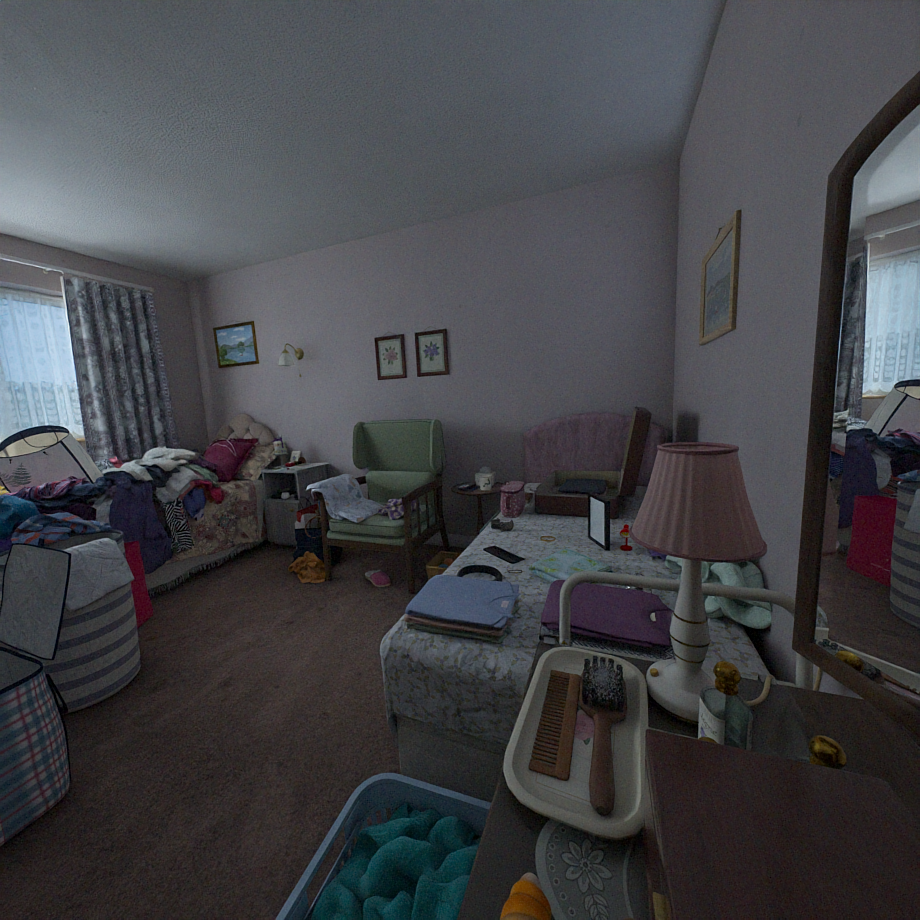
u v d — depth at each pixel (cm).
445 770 102.0
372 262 301.1
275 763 128.6
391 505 250.2
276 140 186.9
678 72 159.3
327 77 152.8
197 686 166.9
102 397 303.0
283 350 323.6
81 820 113.6
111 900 94.3
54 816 115.1
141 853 104.2
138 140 182.0
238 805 115.5
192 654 189.4
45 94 153.7
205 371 386.2
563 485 232.2
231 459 328.0
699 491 44.6
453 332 285.6
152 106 162.5
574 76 158.6
